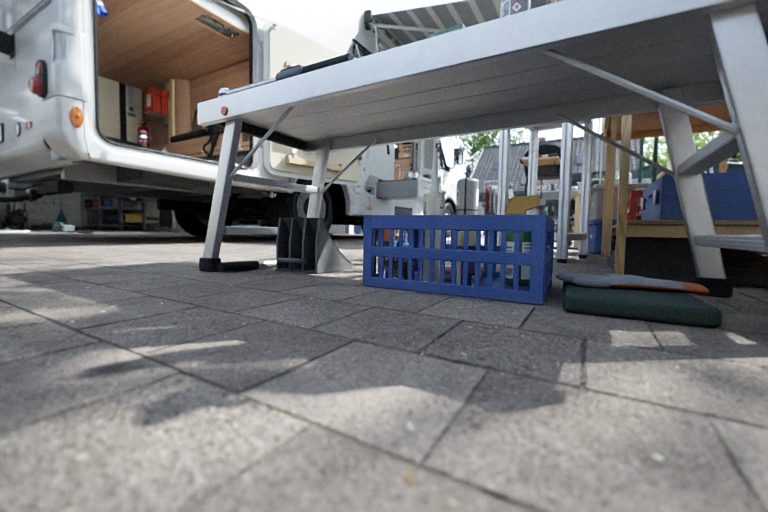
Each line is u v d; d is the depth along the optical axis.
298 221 1.076
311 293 0.717
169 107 3.729
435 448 0.215
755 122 0.443
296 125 1.151
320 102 0.937
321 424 0.238
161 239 3.376
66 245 2.154
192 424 0.235
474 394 0.286
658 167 0.812
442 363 0.352
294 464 0.197
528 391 0.294
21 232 4.721
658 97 0.499
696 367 0.353
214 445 0.213
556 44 0.547
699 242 0.736
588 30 0.516
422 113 1.009
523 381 0.313
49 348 0.373
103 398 0.269
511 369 0.339
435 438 0.224
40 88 1.789
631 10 0.490
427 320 0.519
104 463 0.195
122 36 2.890
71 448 0.208
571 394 0.290
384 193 4.398
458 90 0.839
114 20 2.665
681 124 0.779
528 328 0.485
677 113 0.781
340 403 0.267
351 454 0.206
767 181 0.438
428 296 0.708
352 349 0.389
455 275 0.716
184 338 0.414
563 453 0.212
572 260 1.728
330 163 3.278
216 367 0.330
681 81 0.767
